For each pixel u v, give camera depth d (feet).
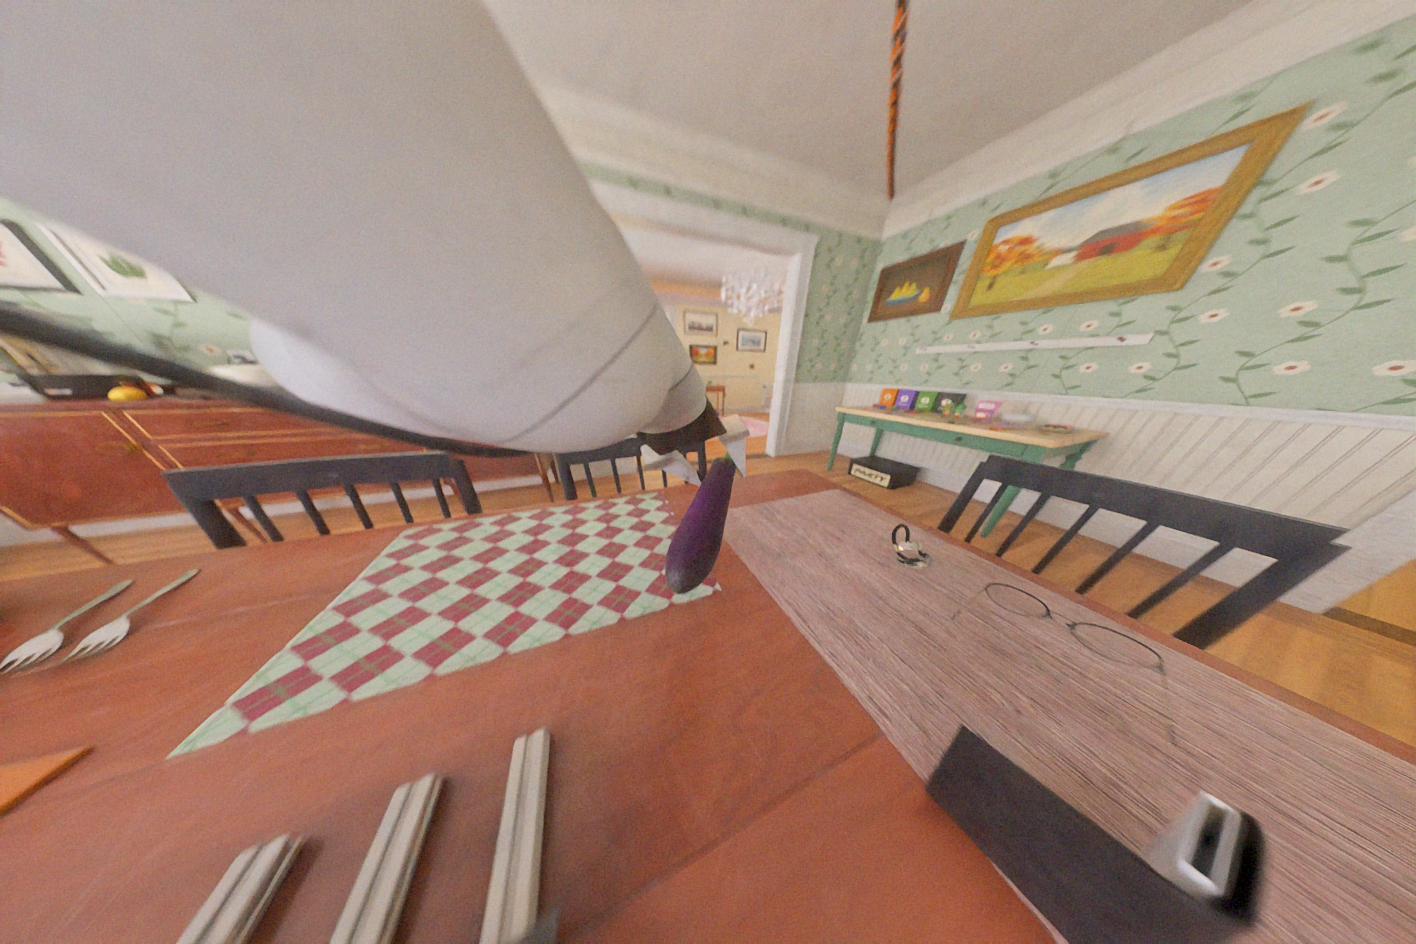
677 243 9.934
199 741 0.724
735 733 0.761
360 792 0.644
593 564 1.400
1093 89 4.328
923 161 5.874
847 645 1.010
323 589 1.218
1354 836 0.607
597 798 0.642
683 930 0.493
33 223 3.482
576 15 3.541
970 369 6.519
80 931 0.482
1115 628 1.098
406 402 0.207
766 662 0.948
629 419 0.271
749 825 0.608
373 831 0.591
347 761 0.694
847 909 0.515
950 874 0.553
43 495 3.477
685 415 0.669
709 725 0.777
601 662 0.938
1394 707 2.622
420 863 0.554
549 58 4.042
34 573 3.936
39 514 3.531
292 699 0.817
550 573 1.333
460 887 0.529
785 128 5.136
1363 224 3.119
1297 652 3.135
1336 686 2.793
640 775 0.679
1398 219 2.986
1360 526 3.356
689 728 0.770
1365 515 3.348
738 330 16.769
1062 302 5.029
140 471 3.680
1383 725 2.483
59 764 0.672
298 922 0.494
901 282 7.495
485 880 0.537
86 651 0.939
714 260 11.422
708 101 4.646
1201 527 1.456
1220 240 3.806
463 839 0.583
